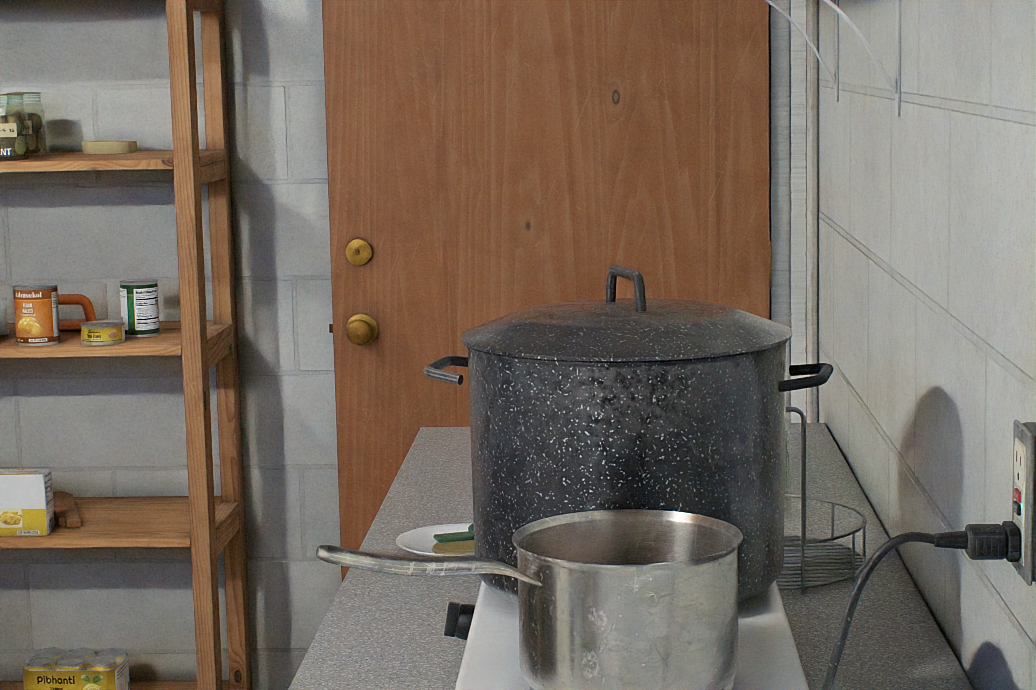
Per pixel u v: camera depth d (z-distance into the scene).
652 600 1.486
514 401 1.742
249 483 4.308
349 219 4.101
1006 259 1.637
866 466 2.582
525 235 4.088
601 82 4.036
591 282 4.096
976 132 1.765
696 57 4.019
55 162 3.839
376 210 4.095
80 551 4.348
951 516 1.926
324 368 4.263
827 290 3.030
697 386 1.707
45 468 4.013
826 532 2.376
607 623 1.490
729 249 4.073
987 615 1.743
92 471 4.320
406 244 4.103
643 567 1.479
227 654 4.367
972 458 1.807
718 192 4.057
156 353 3.885
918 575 2.144
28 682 4.119
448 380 1.838
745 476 1.748
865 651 1.908
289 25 4.159
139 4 4.167
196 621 3.959
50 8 4.177
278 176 4.207
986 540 1.363
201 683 3.977
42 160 3.877
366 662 1.907
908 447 2.205
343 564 1.445
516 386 1.738
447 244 4.099
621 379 1.696
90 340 3.913
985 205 1.727
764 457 1.766
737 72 4.020
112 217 4.236
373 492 4.183
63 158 3.937
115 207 4.233
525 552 1.525
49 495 3.994
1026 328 1.561
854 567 2.151
